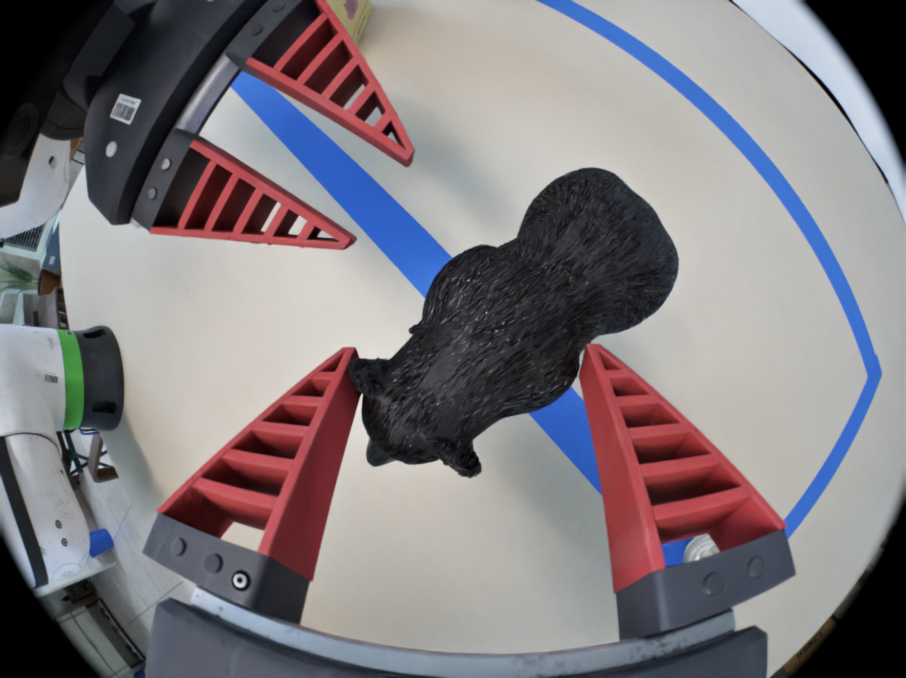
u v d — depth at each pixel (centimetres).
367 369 9.6
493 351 9.2
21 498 9.5
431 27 27.8
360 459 26.3
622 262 9.2
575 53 25.2
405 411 9.4
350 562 26.0
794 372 20.6
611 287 9.4
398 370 10.0
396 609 25.1
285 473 6.9
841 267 19.4
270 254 28.6
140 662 136.1
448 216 26.2
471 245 25.8
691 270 23.0
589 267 9.2
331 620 26.0
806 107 19.9
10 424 11.8
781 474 20.1
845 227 19.1
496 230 25.6
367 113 10.0
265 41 7.4
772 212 21.5
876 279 17.7
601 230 9.2
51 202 12.5
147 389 31.0
